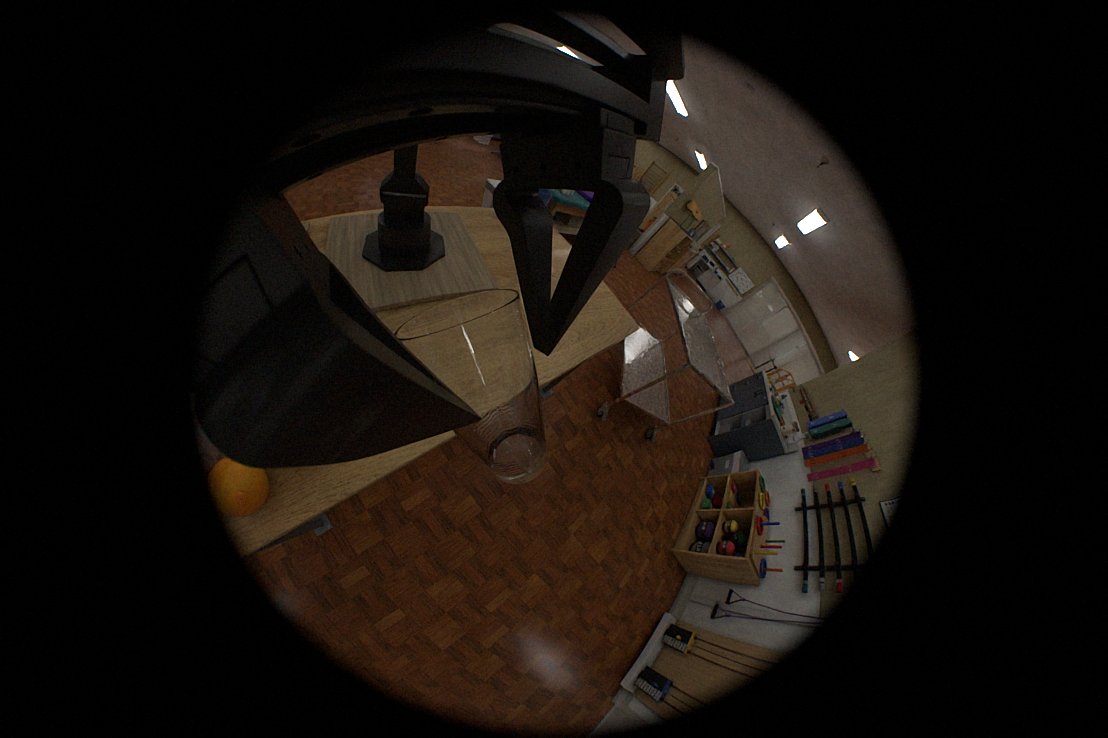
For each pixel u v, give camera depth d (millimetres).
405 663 344
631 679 546
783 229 2888
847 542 466
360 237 345
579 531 1034
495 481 966
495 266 539
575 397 1444
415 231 342
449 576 653
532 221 64
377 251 348
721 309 6844
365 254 330
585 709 427
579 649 662
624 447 1464
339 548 483
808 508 874
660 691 417
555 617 730
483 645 531
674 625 792
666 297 3494
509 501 951
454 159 2403
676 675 492
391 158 1695
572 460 1224
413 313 367
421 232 357
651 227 3150
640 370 1557
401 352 50
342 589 403
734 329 6729
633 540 1151
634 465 1436
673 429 1861
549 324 87
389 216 307
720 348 4218
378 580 502
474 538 790
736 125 1442
